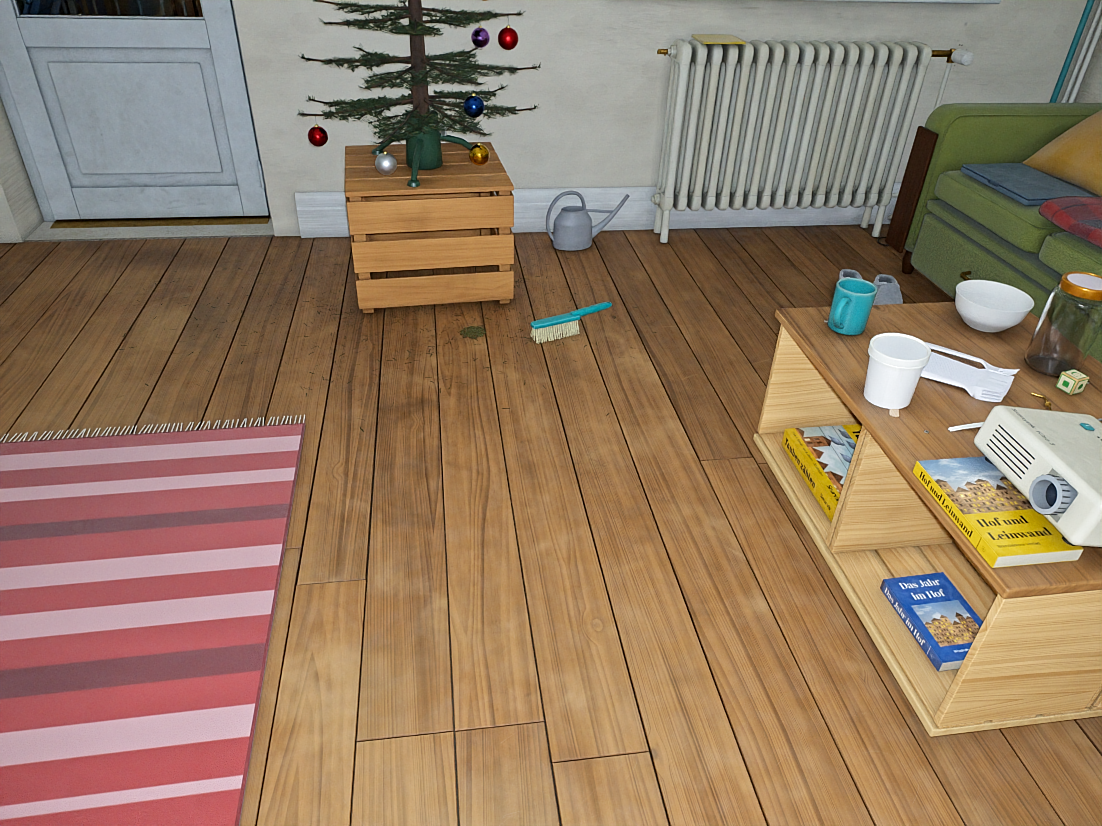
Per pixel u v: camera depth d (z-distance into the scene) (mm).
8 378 2132
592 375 2242
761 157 2930
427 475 1849
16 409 2014
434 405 2091
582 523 1729
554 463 1902
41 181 2962
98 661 1384
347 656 1417
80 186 2993
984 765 1281
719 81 2808
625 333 2456
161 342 2317
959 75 3035
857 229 3265
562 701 1355
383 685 1369
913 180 2694
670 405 2128
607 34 2768
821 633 1496
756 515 1769
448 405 2093
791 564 1645
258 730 1291
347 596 1534
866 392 1405
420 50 2301
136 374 2169
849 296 1557
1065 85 3120
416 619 1493
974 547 1100
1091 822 1208
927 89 3048
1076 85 3035
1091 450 1125
